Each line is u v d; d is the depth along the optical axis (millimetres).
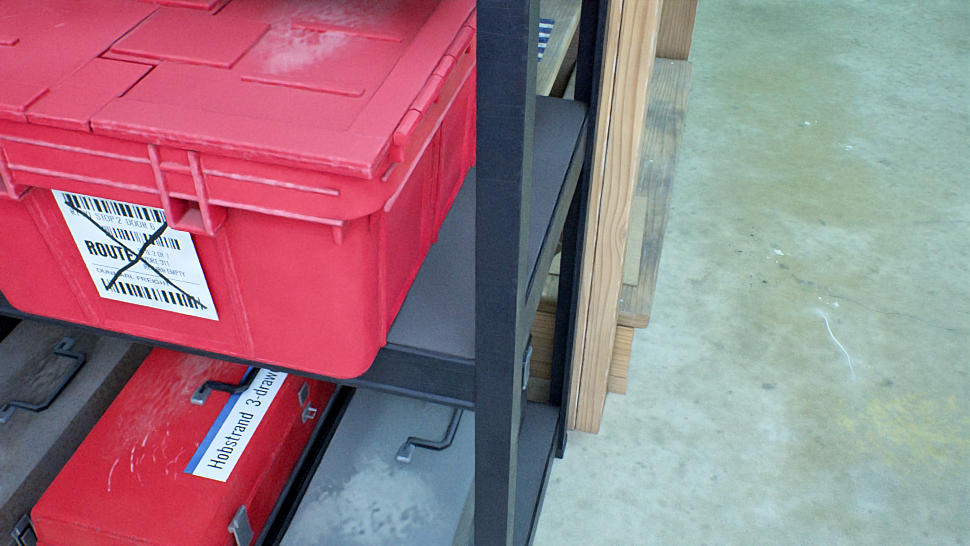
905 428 1522
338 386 1252
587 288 1306
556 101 1080
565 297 1291
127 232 667
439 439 1098
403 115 572
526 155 620
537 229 890
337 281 646
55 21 675
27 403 1182
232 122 561
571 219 1202
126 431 1020
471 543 1093
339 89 594
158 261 682
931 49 2583
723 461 1466
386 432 1106
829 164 2128
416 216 781
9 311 872
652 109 1931
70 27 667
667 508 1397
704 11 2761
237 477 980
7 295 776
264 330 711
